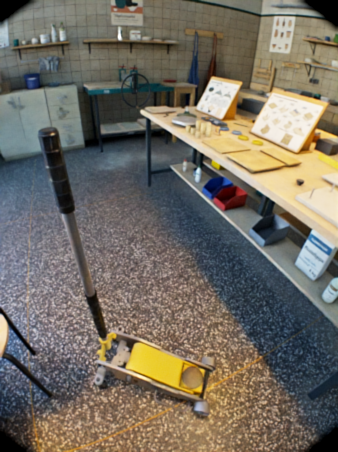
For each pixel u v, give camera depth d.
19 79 2.928
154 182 2.703
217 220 2.138
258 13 3.723
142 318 1.335
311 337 1.248
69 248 1.776
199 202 2.380
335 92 3.048
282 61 3.713
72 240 0.627
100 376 1.003
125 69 3.388
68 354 1.145
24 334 1.208
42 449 0.787
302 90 3.297
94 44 3.092
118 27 2.961
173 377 0.992
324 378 1.058
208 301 1.442
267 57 3.971
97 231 1.952
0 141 2.909
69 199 0.555
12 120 2.839
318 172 1.130
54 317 1.309
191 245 1.851
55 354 1.139
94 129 3.686
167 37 3.439
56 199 0.545
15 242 1.802
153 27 3.271
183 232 1.980
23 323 1.260
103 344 0.993
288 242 1.610
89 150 3.486
